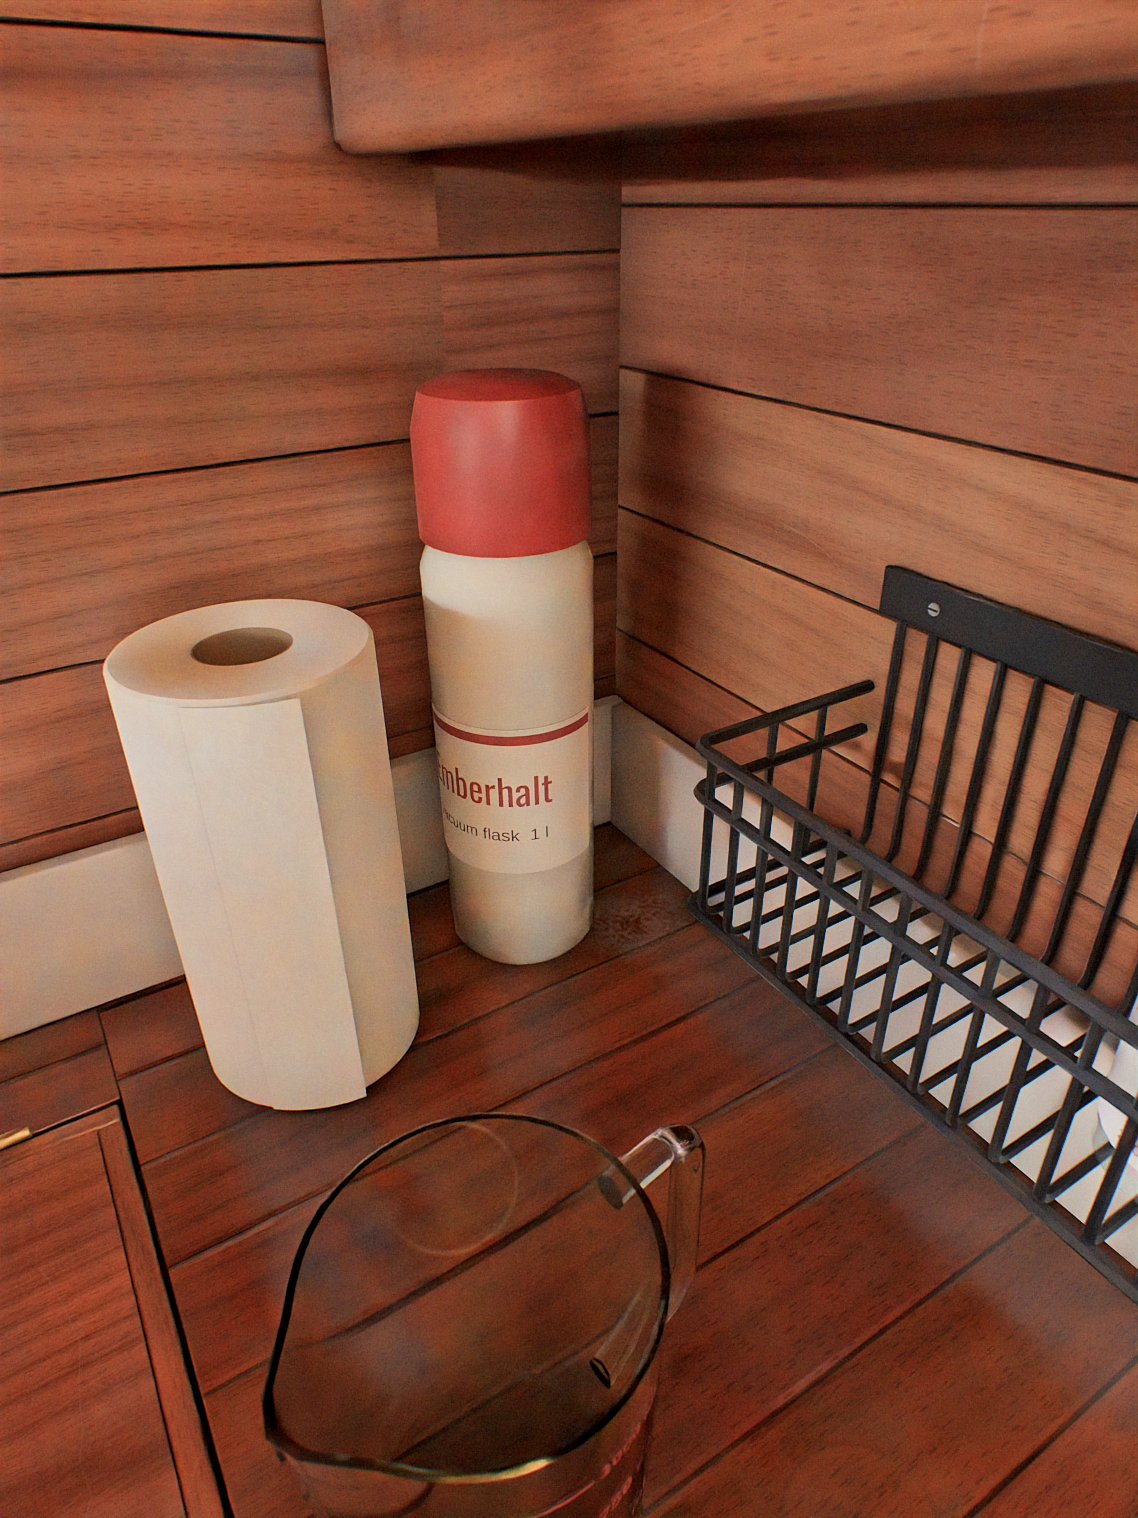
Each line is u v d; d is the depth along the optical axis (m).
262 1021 0.466
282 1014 0.463
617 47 0.270
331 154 0.456
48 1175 0.466
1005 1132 0.329
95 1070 0.522
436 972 0.586
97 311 0.433
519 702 0.499
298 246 0.465
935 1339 0.396
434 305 0.511
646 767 0.656
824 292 0.438
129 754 0.416
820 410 0.462
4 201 0.400
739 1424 0.369
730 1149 0.475
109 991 0.562
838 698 0.462
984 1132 0.476
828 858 0.367
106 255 0.426
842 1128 0.485
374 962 0.480
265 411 0.488
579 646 0.504
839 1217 0.443
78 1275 0.423
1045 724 0.401
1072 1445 0.362
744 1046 0.533
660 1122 0.490
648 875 0.668
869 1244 0.432
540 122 0.313
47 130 0.398
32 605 0.469
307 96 0.441
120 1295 0.415
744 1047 0.532
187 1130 0.488
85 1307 0.410
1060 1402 0.375
